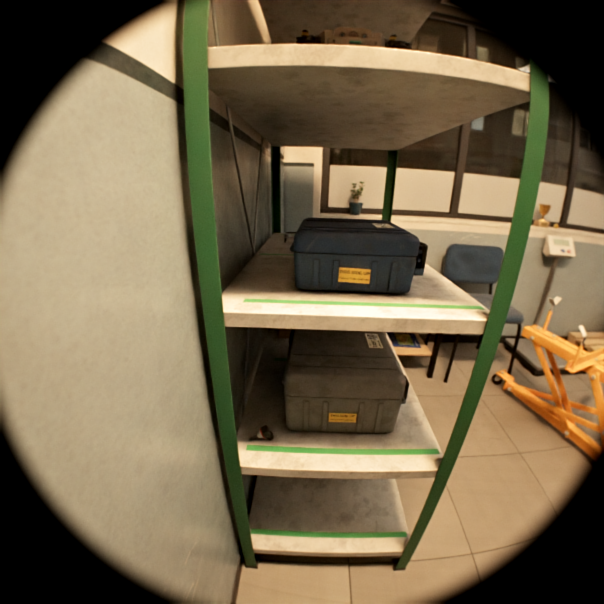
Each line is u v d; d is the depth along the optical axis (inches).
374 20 32.30
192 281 19.27
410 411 32.77
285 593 30.78
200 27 13.25
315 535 33.56
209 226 17.40
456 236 78.50
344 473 25.63
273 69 14.64
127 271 12.11
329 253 22.33
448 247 76.26
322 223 27.16
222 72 14.89
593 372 44.30
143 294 13.45
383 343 32.91
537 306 85.65
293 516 35.88
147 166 13.07
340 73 15.04
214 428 24.51
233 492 27.03
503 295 18.56
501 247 79.14
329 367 28.31
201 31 13.34
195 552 19.09
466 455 50.94
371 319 19.65
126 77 10.49
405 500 43.16
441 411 62.23
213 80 16.12
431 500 26.97
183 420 18.17
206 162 16.01
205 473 22.09
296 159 72.38
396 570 33.25
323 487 40.03
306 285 23.41
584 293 83.42
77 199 8.90
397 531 33.87
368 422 28.83
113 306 11.23
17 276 6.78
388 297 23.04
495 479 45.65
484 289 84.10
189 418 19.15
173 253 16.40
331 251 22.10
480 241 78.75
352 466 25.96
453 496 43.35
